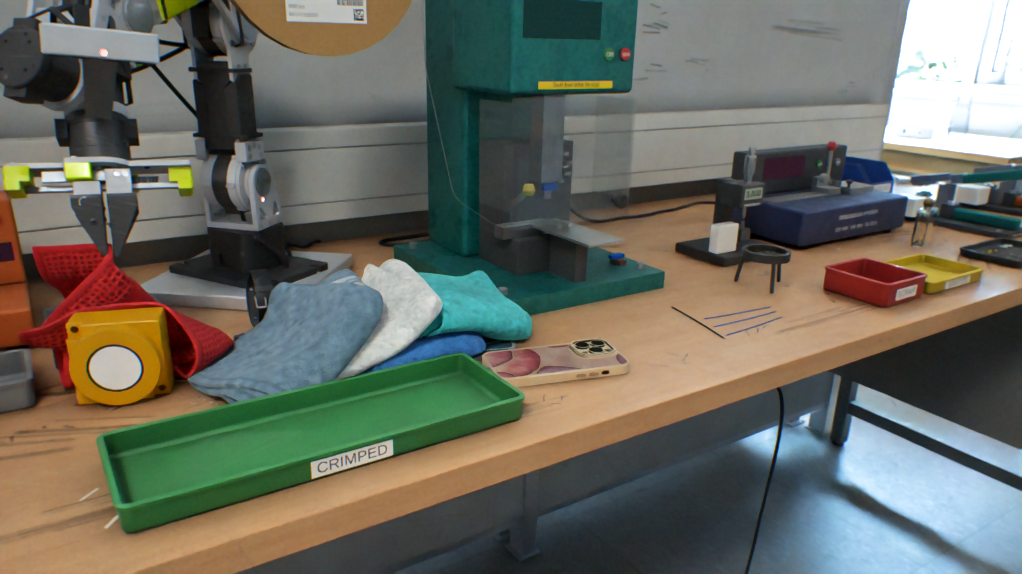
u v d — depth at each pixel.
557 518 1.981
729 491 2.119
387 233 1.369
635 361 0.839
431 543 1.649
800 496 2.104
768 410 2.230
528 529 1.802
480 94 1.061
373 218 1.345
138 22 0.754
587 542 1.889
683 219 1.525
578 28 0.940
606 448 1.878
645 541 1.898
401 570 1.773
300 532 0.557
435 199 1.171
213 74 0.942
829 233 1.336
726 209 1.255
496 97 1.076
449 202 1.135
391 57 1.276
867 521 2.000
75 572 0.491
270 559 0.550
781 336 0.921
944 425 2.523
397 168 1.285
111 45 0.651
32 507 0.557
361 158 1.244
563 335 0.908
